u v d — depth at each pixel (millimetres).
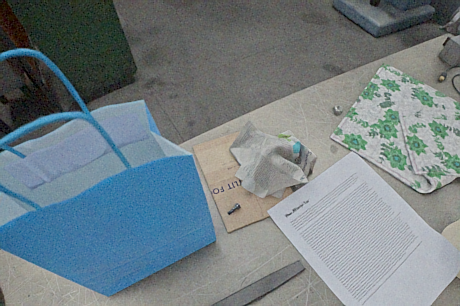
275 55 1971
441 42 666
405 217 427
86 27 1328
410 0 2079
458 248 364
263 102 1744
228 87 1798
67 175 257
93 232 232
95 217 216
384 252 402
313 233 411
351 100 539
